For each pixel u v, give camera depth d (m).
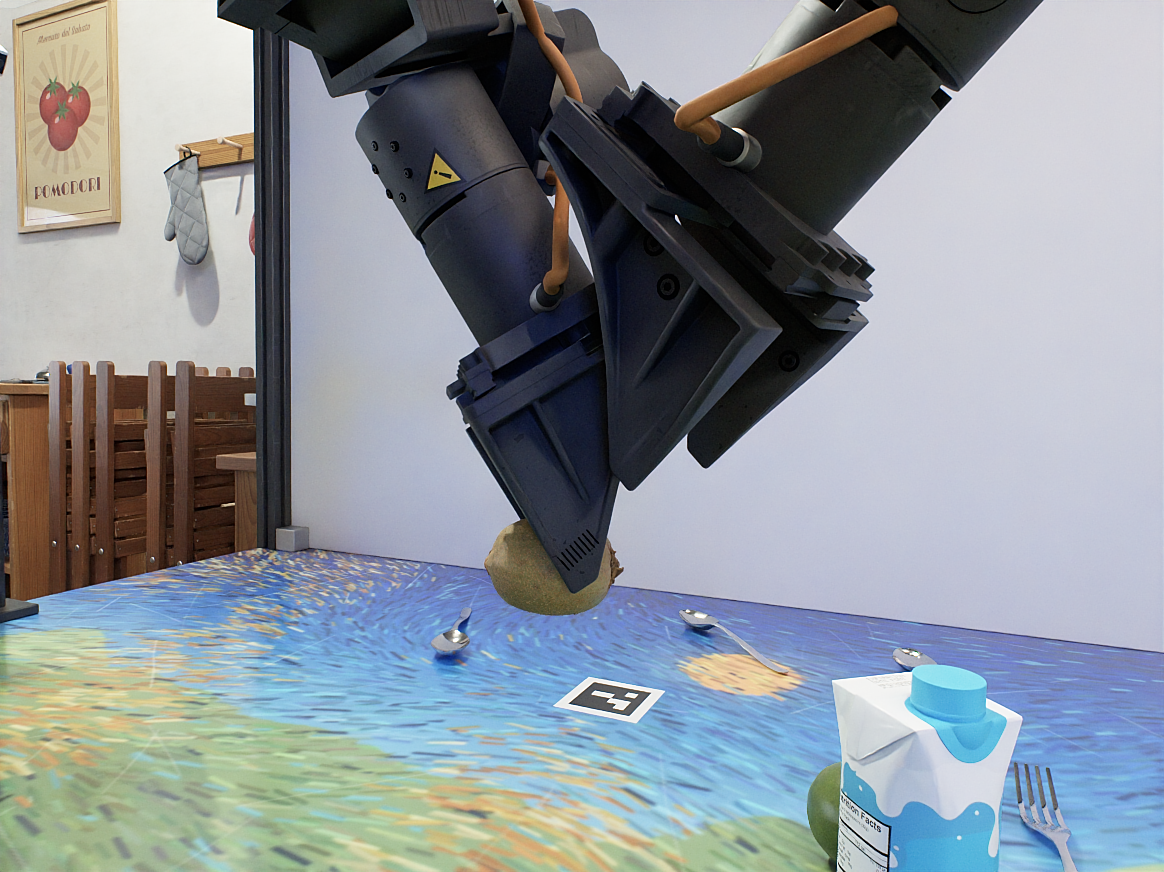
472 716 0.643
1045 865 0.451
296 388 1.295
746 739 0.609
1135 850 0.468
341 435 1.263
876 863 0.337
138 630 0.850
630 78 1.040
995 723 0.330
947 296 0.902
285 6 0.295
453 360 1.172
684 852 0.458
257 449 1.283
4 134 2.802
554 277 0.258
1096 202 0.841
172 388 1.822
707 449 0.320
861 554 0.954
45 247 2.732
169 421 2.137
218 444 1.840
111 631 0.845
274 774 0.541
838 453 0.959
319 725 0.620
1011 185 0.871
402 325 1.205
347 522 1.267
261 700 0.667
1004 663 0.795
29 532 2.215
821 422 0.965
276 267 1.258
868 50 0.220
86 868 0.432
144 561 2.541
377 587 1.052
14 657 0.760
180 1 2.386
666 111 0.244
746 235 0.268
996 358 0.886
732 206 0.235
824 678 0.744
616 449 0.270
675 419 0.254
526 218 0.304
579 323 0.307
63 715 0.630
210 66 2.345
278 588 1.037
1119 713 0.673
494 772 0.549
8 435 2.161
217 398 1.826
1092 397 0.851
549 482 0.300
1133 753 0.597
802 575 0.984
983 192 0.883
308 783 0.529
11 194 2.802
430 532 1.204
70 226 2.636
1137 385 0.834
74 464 1.941
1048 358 0.866
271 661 0.762
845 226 0.943
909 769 0.324
